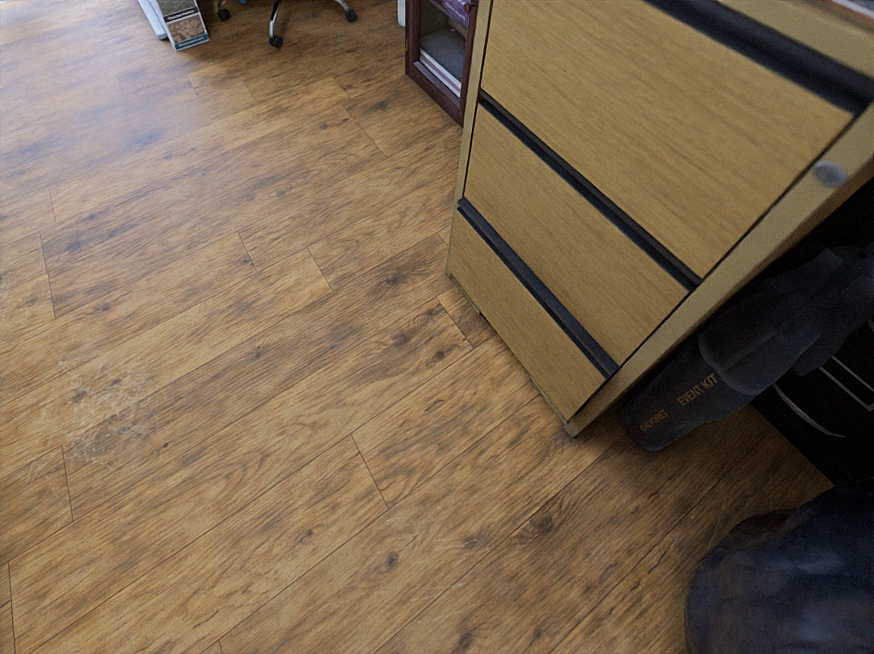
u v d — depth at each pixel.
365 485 1.074
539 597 0.946
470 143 0.977
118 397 1.207
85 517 1.048
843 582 0.634
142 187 1.645
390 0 2.375
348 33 2.202
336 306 1.349
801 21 0.410
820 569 0.679
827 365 0.955
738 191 0.522
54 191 1.643
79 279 1.424
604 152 0.669
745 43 0.471
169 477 1.093
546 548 0.995
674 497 1.045
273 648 0.909
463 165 1.038
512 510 1.038
